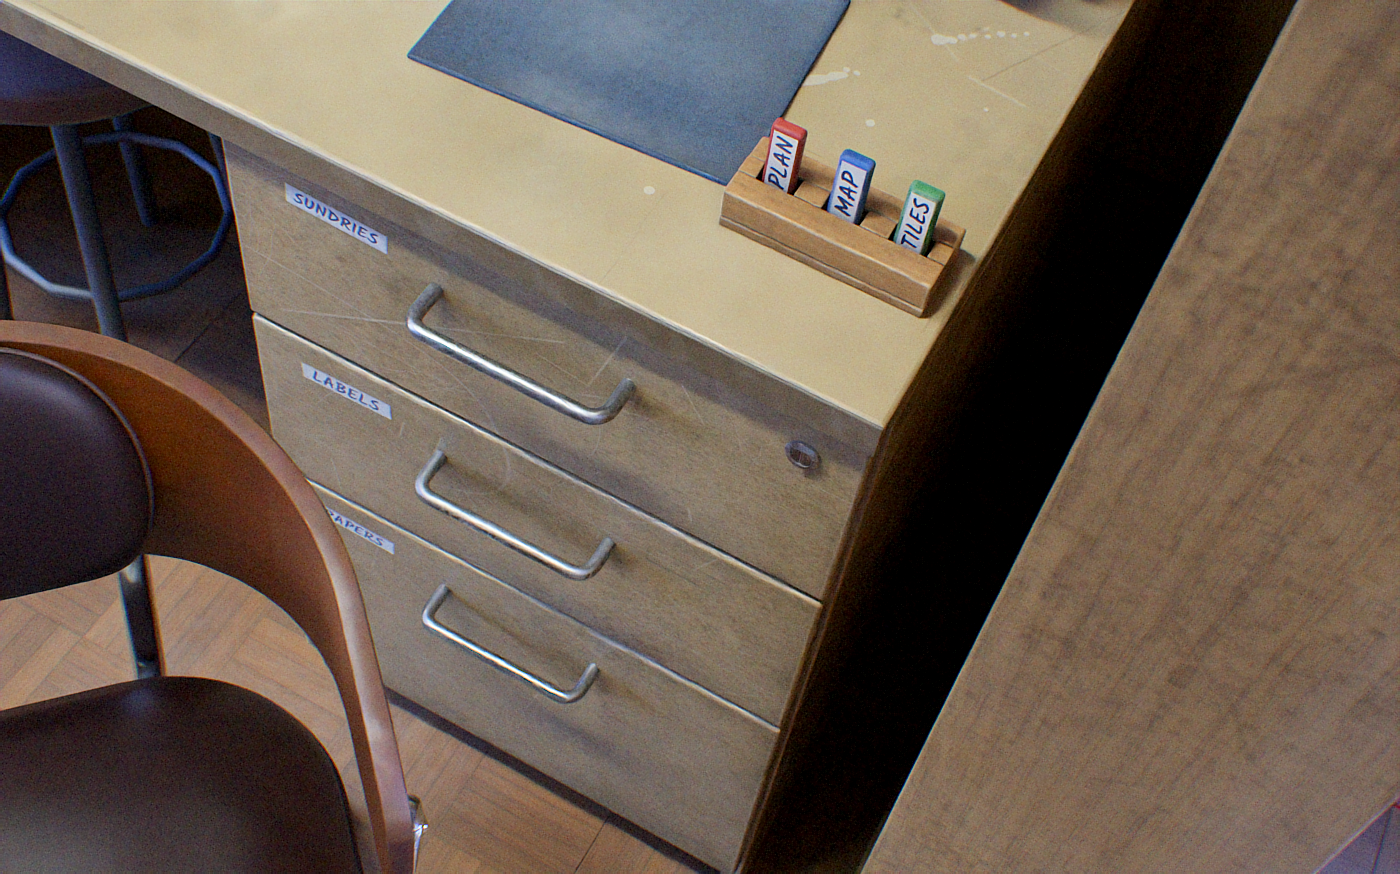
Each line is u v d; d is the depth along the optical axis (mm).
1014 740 663
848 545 1034
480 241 936
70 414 837
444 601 1318
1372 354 444
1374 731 554
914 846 769
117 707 1028
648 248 937
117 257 1840
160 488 917
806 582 1048
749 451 977
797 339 912
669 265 932
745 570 1073
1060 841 702
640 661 1232
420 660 1423
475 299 1001
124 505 887
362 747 856
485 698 1414
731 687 1193
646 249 937
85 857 959
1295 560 514
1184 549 534
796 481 976
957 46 1058
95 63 993
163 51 983
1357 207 414
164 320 1799
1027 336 1790
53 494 864
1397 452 464
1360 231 419
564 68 1005
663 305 915
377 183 945
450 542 1242
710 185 969
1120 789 652
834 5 1062
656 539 1098
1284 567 518
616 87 1001
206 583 1629
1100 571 562
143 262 1840
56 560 901
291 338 1139
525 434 1083
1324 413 466
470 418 1101
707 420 975
